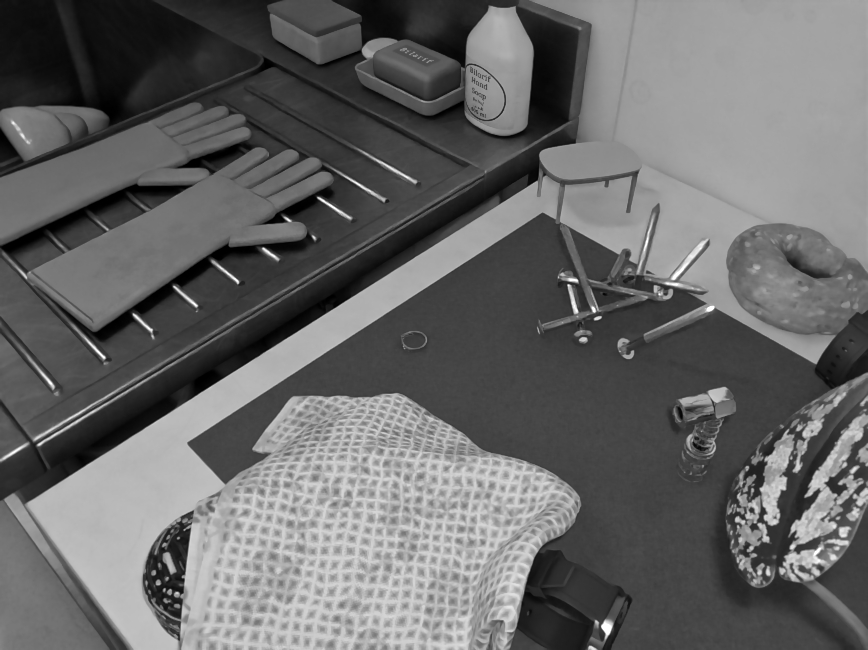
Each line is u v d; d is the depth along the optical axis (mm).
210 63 1024
